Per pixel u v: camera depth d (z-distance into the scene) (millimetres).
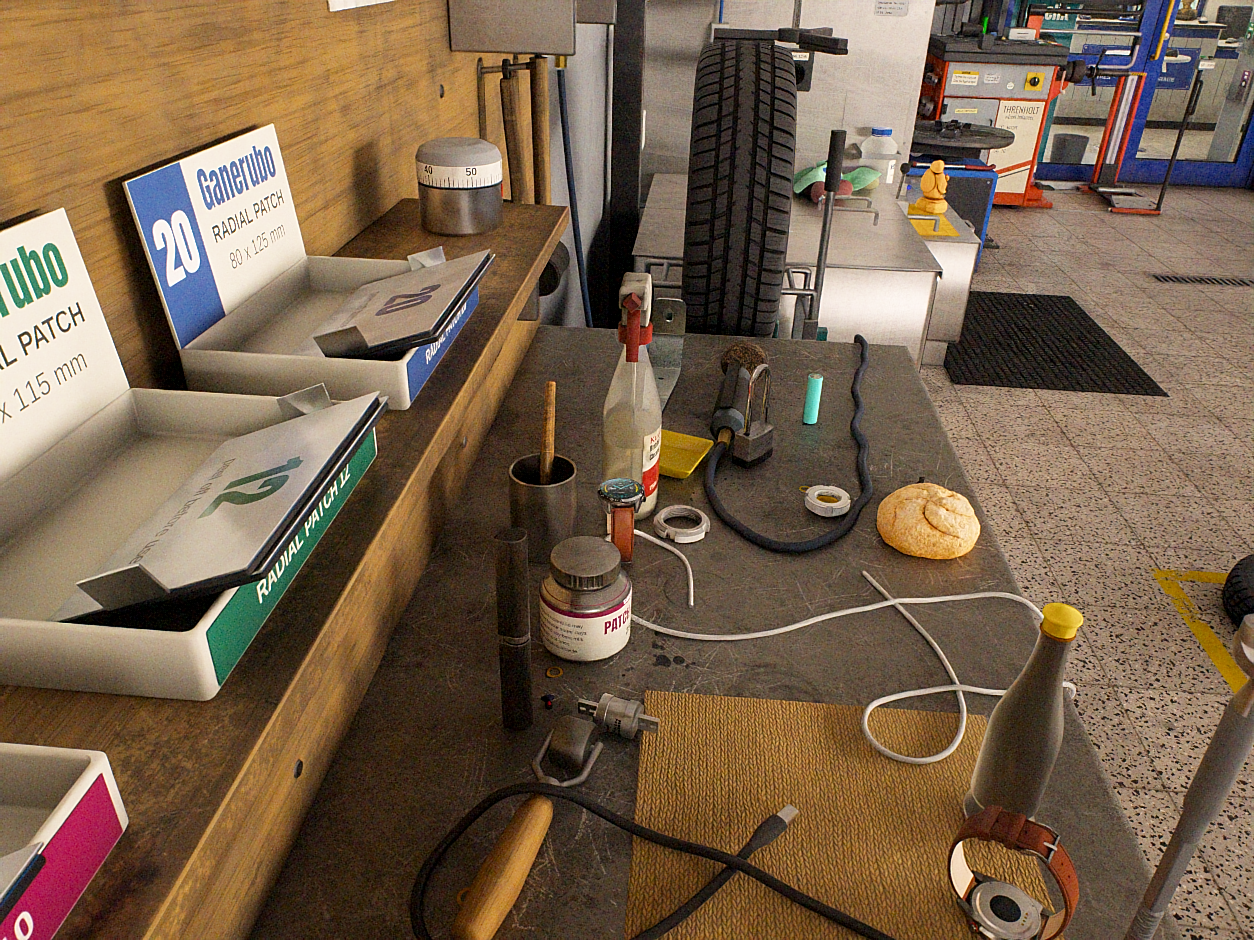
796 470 1116
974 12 5909
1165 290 4603
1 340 319
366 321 465
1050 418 3294
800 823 663
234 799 238
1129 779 1857
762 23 3129
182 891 215
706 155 1501
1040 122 5698
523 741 727
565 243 1945
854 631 856
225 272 462
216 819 230
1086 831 667
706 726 743
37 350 335
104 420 369
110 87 388
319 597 307
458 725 740
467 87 960
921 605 893
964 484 1098
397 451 395
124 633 253
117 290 402
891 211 2711
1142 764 1892
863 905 608
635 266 2292
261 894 589
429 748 718
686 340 1472
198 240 439
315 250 607
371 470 380
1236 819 1778
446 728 737
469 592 891
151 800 234
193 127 453
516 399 1266
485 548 956
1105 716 2009
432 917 595
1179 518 2729
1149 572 2485
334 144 626
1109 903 617
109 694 266
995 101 5645
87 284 362
